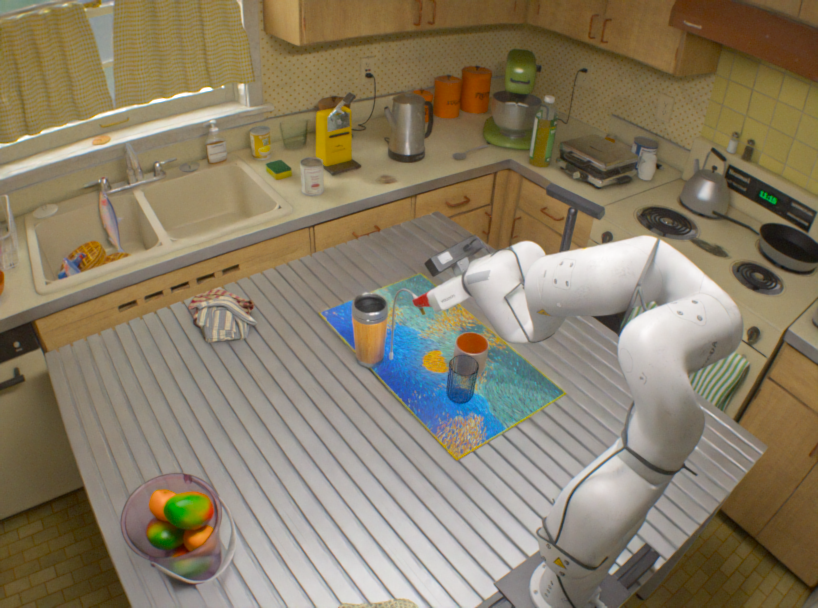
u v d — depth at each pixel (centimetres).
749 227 182.8
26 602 159.6
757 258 179.2
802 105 175.5
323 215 188.6
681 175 226.7
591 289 66.2
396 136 213.6
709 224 195.1
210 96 216.2
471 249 108.7
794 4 138.5
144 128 200.7
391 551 105.0
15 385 153.7
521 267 93.2
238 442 123.3
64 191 189.0
